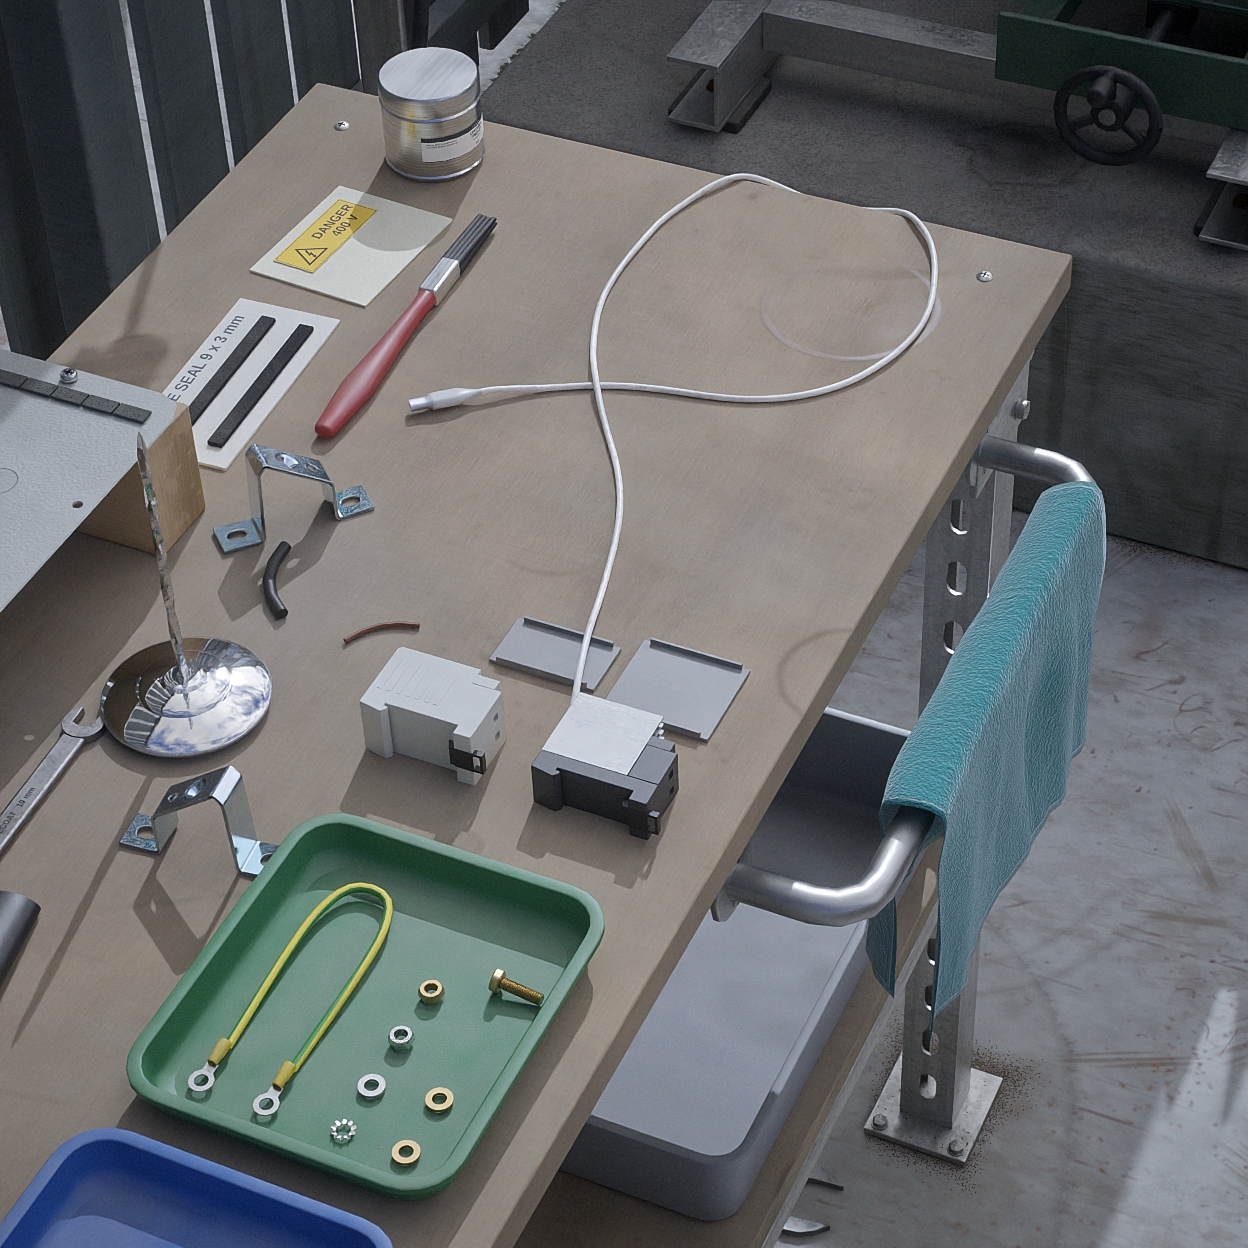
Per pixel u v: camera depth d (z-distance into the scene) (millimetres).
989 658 1499
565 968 1278
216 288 1668
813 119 2614
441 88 1709
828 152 2574
